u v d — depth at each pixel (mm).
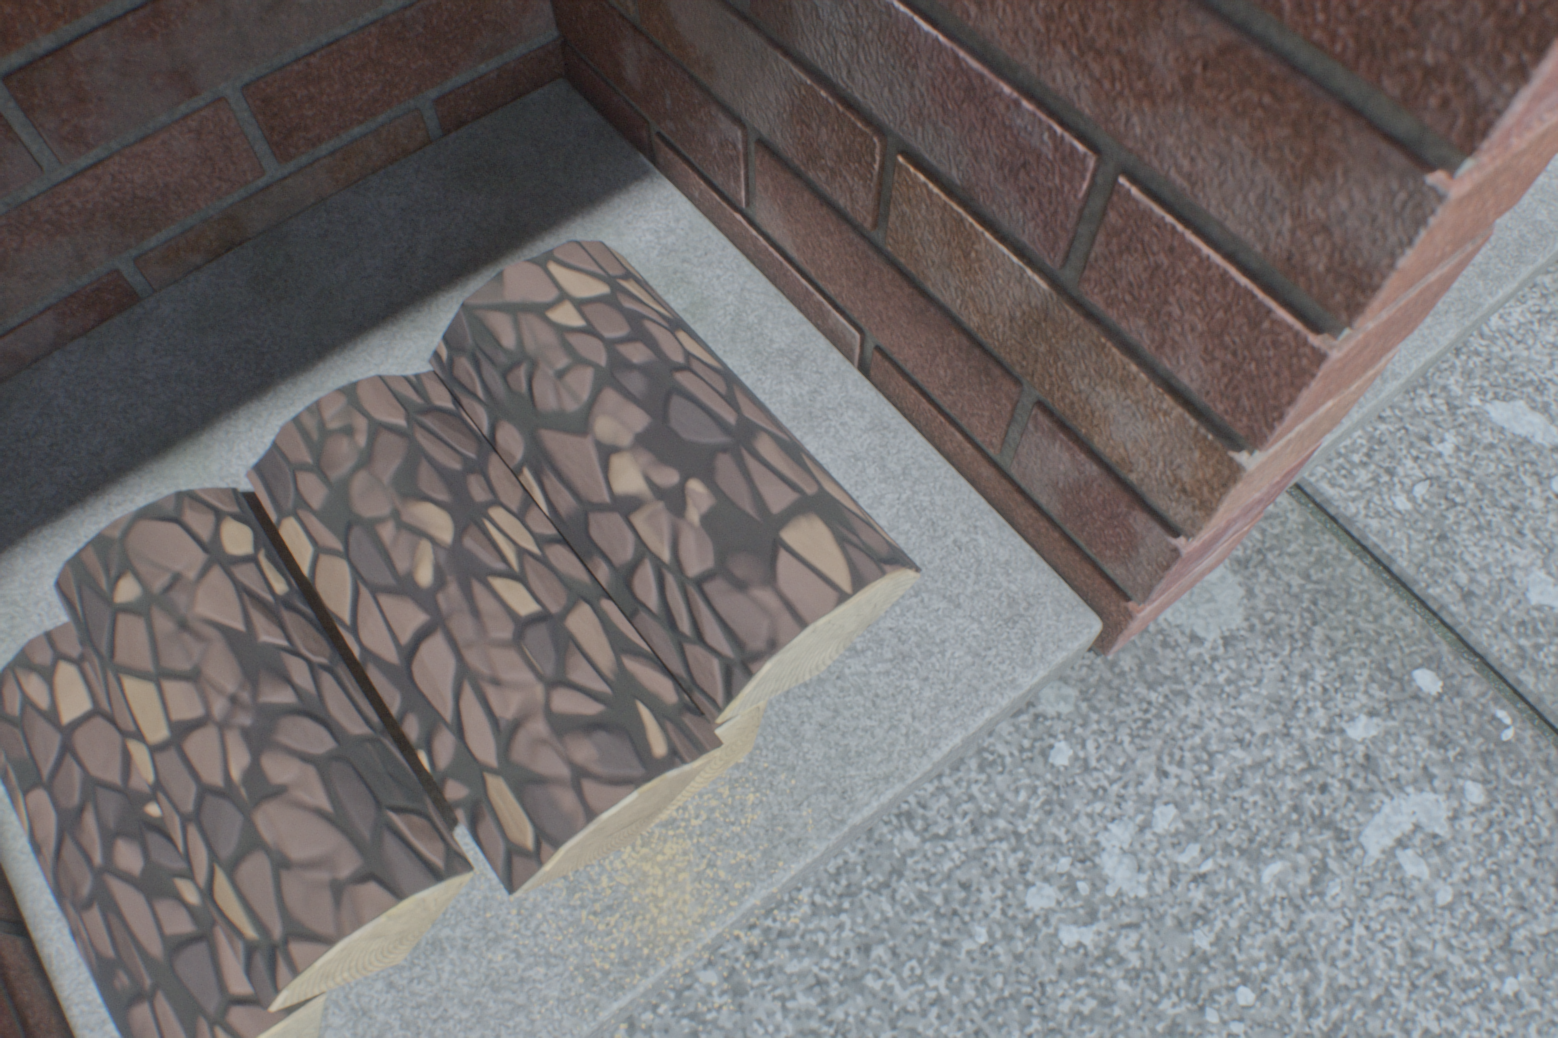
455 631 466
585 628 484
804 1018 534
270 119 646
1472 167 284
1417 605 645
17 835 520
